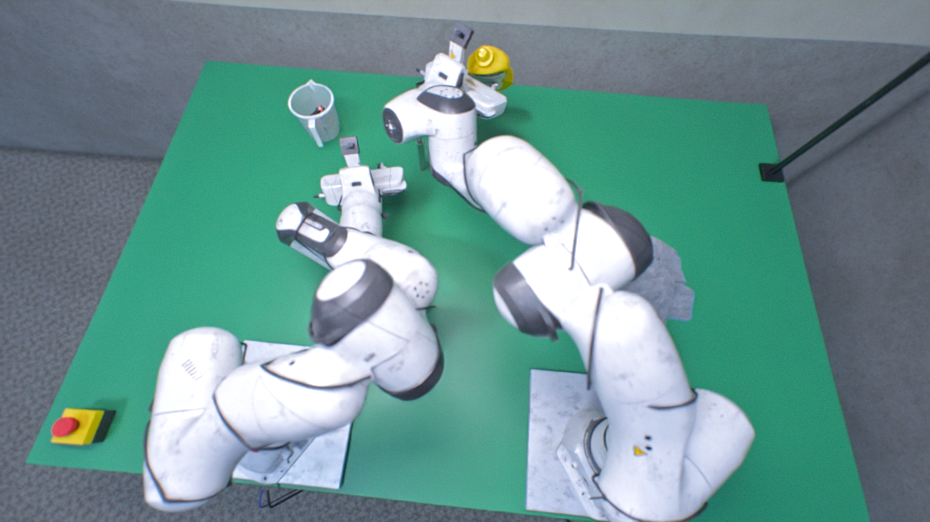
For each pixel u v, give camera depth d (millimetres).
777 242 1058
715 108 1222
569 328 467
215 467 508
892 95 1332
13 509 1509
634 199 1104
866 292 1451
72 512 1506
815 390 922
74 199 1988
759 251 1048
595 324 425
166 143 1929
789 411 905
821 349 956
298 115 1042
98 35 1361
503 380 927
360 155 1153
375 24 1227
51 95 1673
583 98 1234
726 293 1006
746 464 865
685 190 1115
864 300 1456
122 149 2012
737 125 1199
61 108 1748
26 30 1369
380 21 1216
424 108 691
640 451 478
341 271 453
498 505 835
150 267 1025
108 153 2059
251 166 1138
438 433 885
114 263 1866
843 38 1157
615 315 422
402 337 466
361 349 450
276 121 1197
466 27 712
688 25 1149
